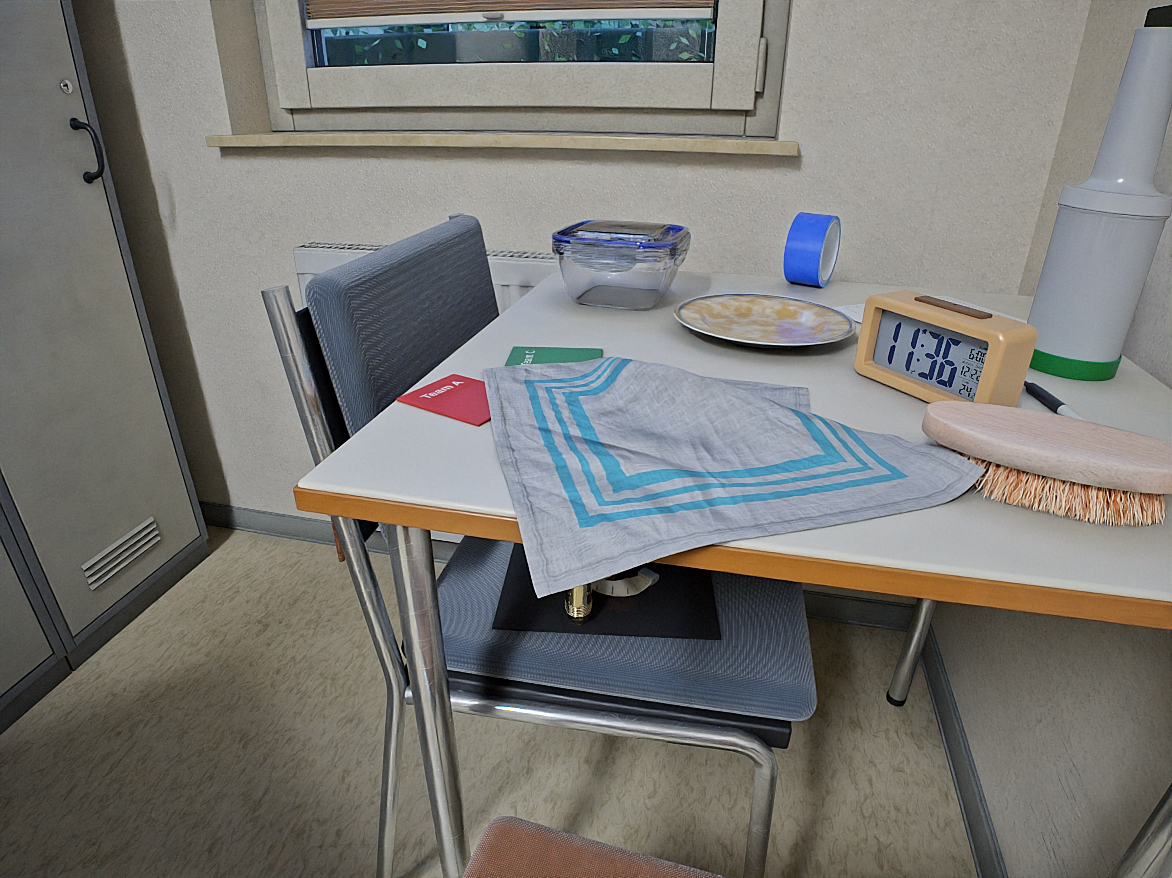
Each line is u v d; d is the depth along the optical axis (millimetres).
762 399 502
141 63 1215
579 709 661
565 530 397
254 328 1419
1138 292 588
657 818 1007
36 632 1148
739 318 768
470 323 813
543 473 447
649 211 1138
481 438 497
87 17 1197
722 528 393
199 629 1357
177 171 1297
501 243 1220
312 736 1131
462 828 651
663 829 991
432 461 465
